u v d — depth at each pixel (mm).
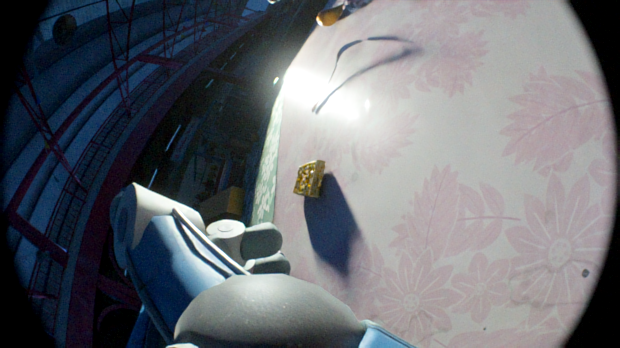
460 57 119
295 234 349
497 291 56
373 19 287
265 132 1055
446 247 108
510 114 75
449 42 130
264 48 2773
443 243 111
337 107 335
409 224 147
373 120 232
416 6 177
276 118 863
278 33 2615
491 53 85
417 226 139
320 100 412
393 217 166
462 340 58
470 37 104
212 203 1149
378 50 253
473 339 51
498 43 75
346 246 214
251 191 939
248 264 125
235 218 1067
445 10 128
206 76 6329
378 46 255
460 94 121
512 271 53
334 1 635
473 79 107
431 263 114
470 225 96
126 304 1643
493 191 85
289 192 438
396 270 142
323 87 428
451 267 97
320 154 346
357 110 272
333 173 288
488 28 81
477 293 69
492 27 76
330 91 384
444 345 67
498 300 52
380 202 187
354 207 223
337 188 268
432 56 153
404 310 115
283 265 133
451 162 124
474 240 89
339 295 193
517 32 53
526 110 61
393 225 163
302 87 608
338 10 463
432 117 149
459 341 59
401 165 174
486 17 79
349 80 319
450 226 111
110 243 2084
